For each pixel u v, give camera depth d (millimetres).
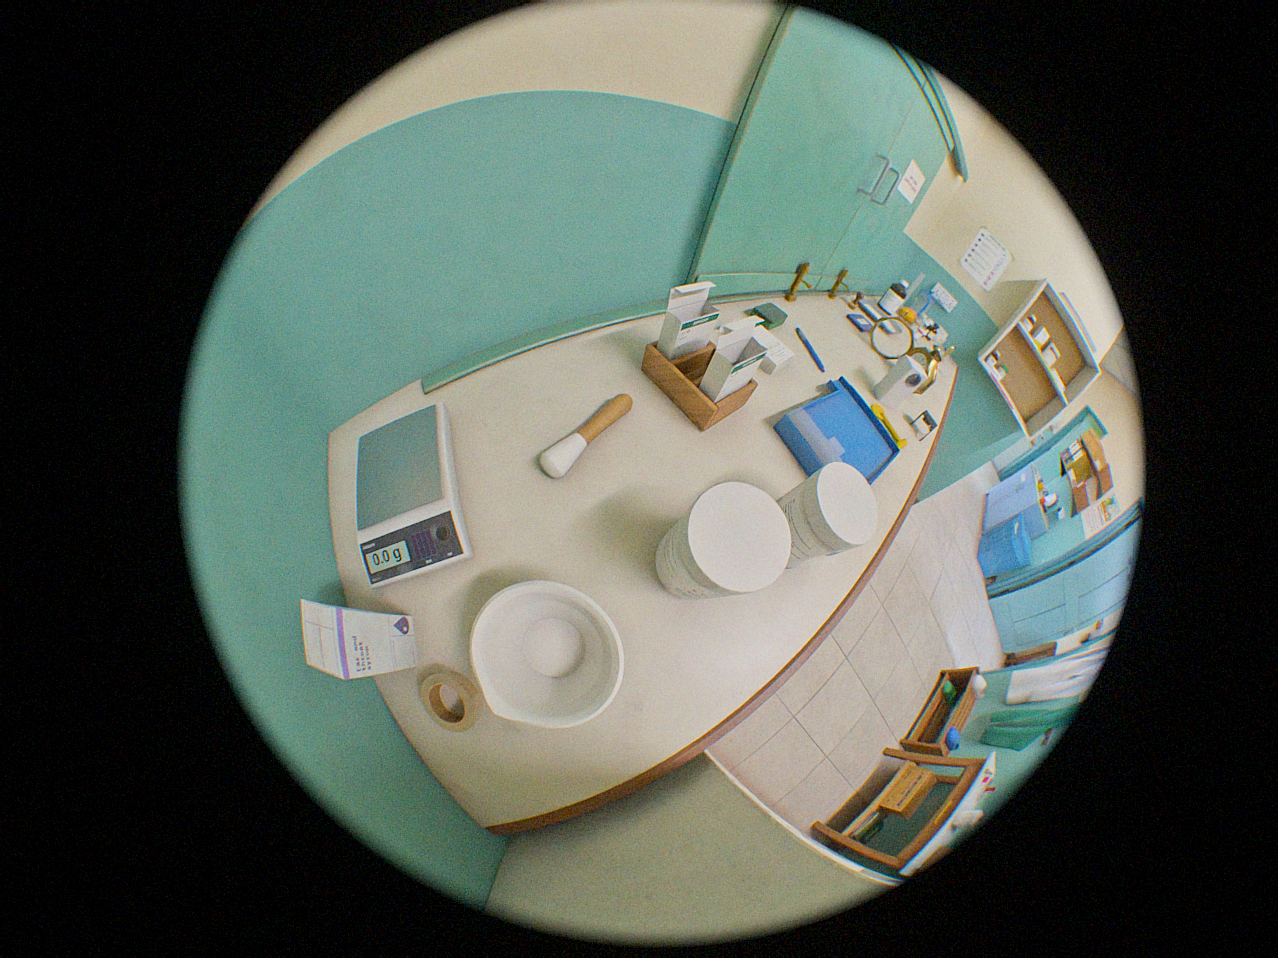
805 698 971
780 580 303
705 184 309
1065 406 362
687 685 235
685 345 354
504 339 381
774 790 712
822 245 515
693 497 329
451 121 81
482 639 169
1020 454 2042
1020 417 669
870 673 1053
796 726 898
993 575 1418
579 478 312
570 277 359
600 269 375
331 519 209
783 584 301
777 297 615
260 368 87
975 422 997
